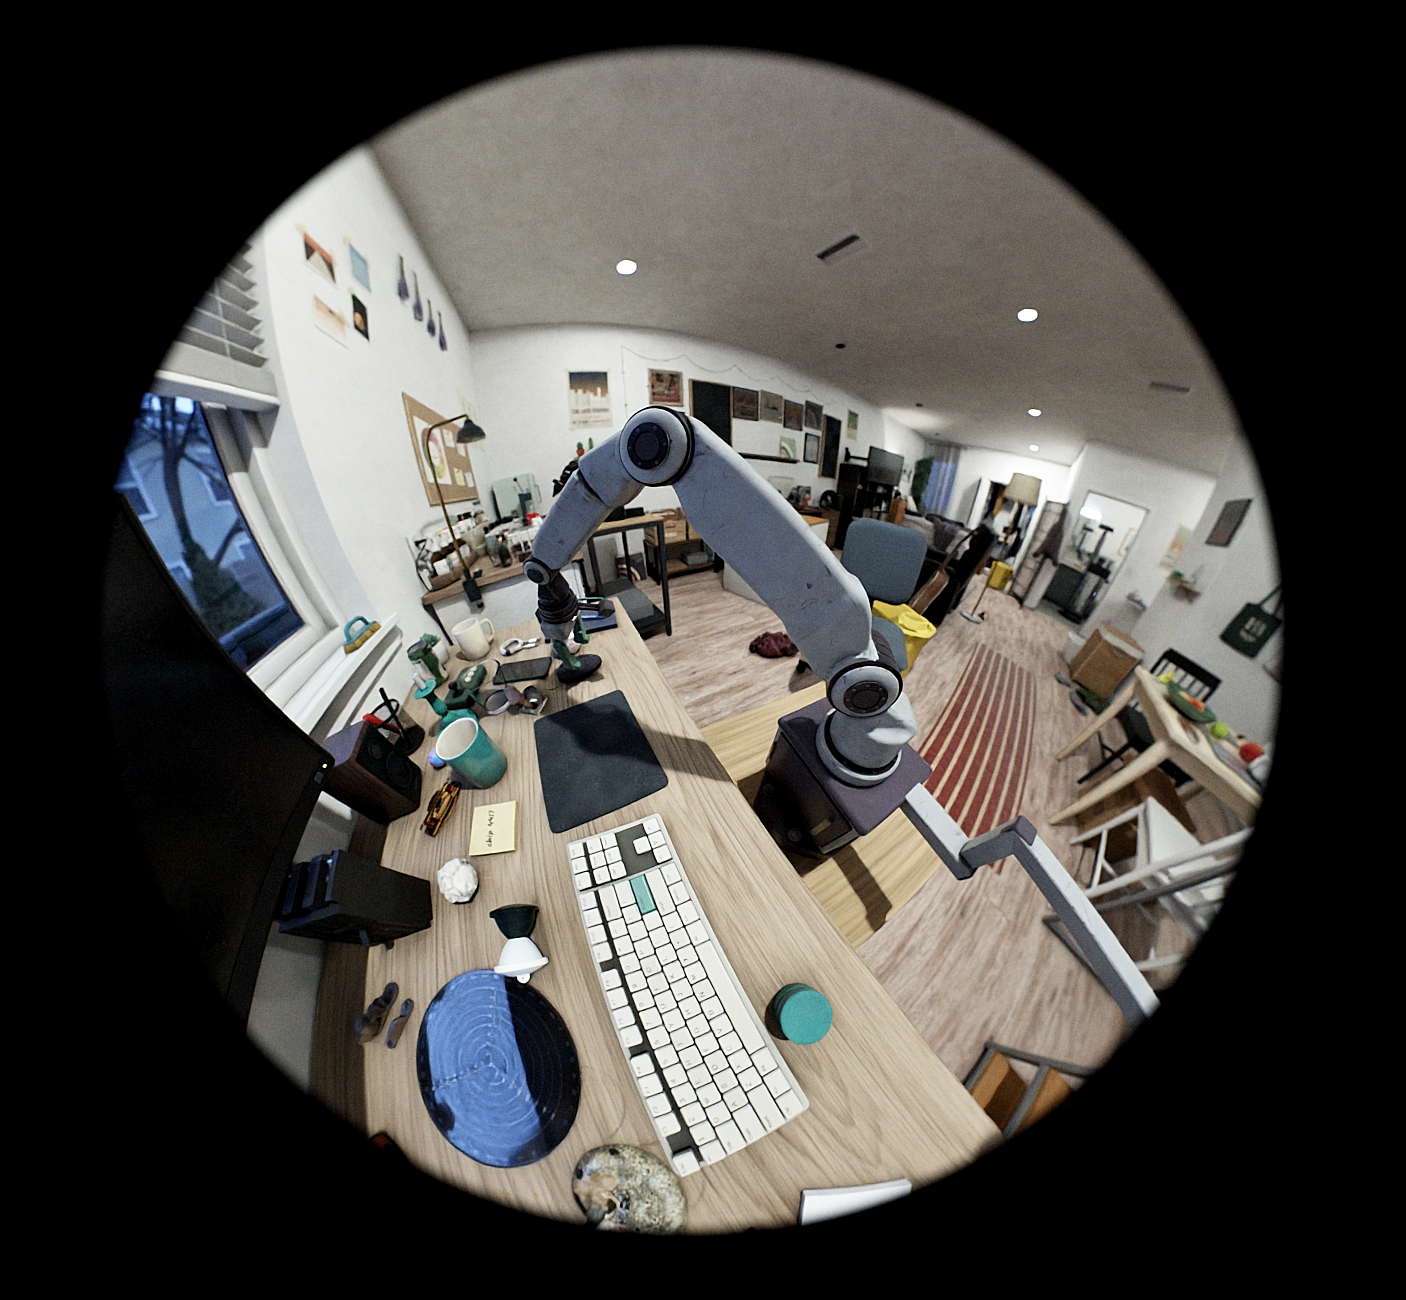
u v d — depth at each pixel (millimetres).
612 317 1298
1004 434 2047
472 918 165
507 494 1679
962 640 1753
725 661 1697
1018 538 3246
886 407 2932
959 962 283
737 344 1861
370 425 347
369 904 92
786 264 715
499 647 644
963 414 2101
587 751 388
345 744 188
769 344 1798
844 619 197
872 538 1064
